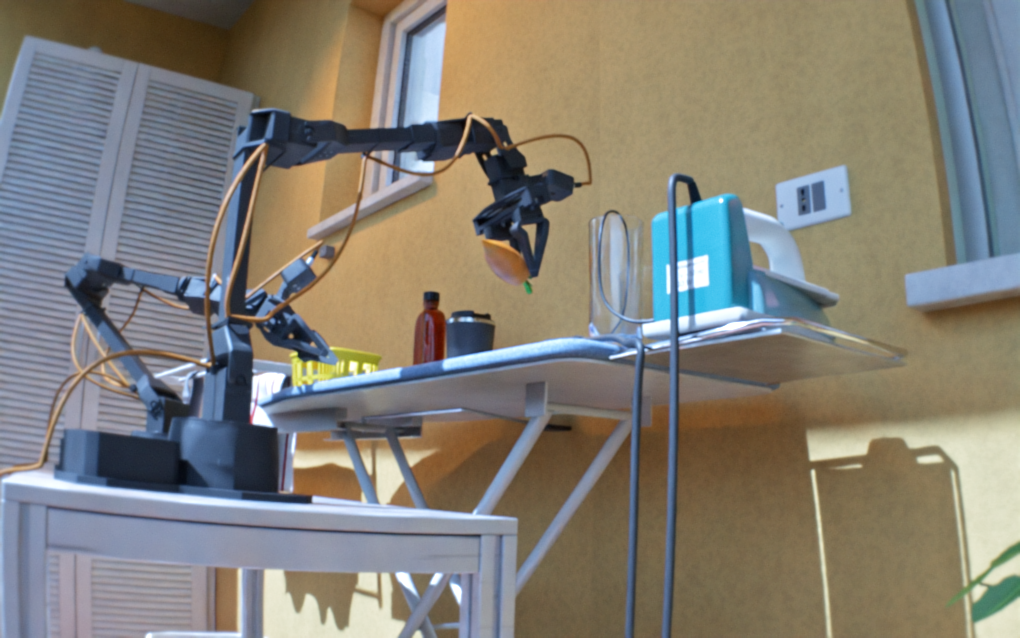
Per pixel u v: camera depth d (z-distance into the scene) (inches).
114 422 98.47
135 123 104.69
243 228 36.15
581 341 32.49
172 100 109.03
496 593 30.71
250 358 34.32
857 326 39.39
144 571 97.58
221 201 112.25
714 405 45.82
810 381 41.11
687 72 51.27
